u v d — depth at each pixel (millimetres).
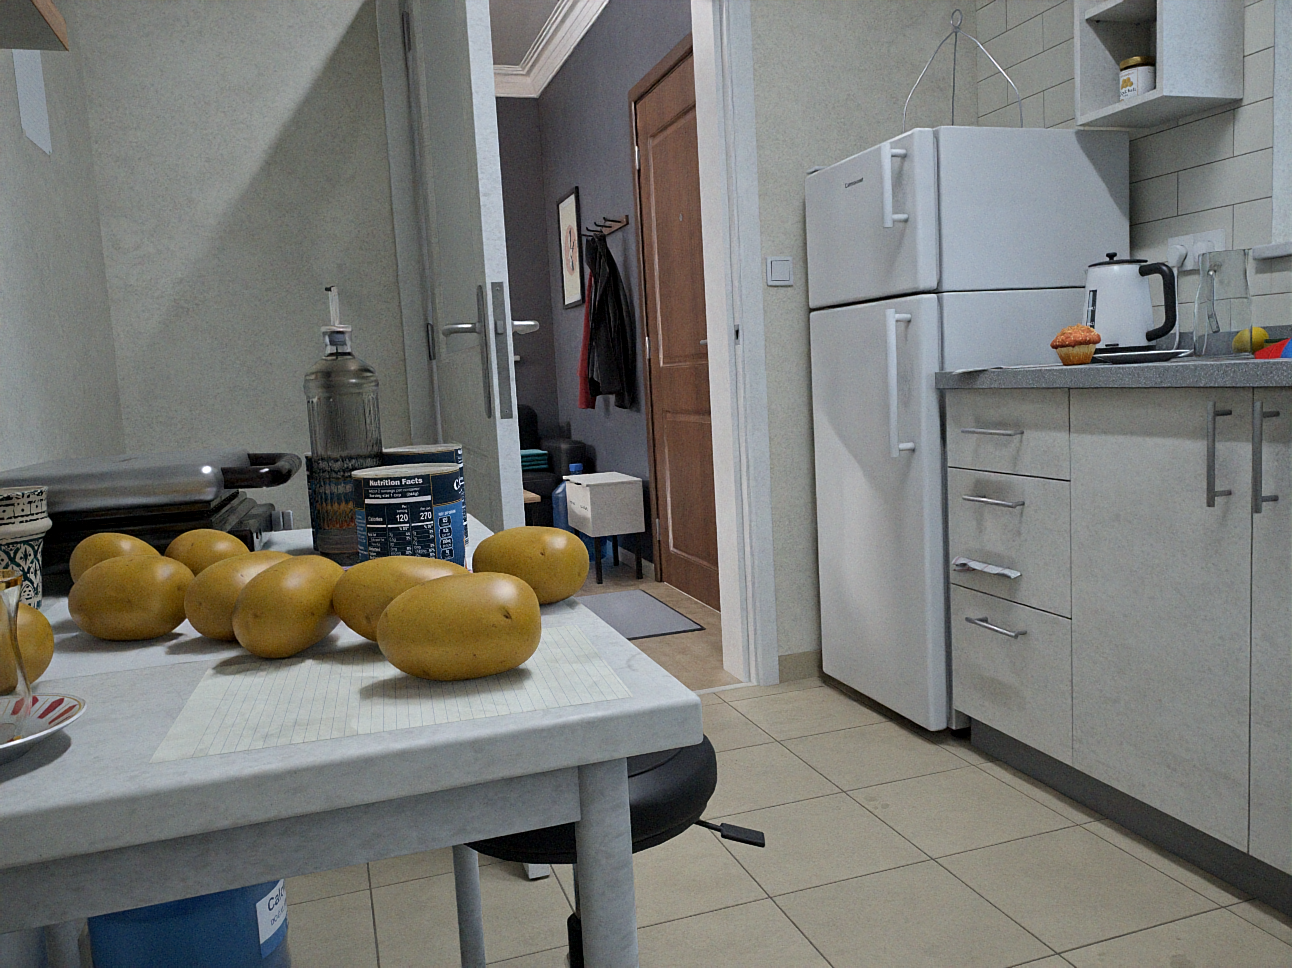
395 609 597
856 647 2703
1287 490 1503
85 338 2056
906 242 2311
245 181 2401
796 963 1570
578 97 5085
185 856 520
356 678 631
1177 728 1743
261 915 1471
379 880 1910
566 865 1928
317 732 535
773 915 1711
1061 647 2005
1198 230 2311
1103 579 1879
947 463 2345
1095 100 2338
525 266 5977
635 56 4201
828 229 2649
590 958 597
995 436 2143
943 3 2948
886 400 2452
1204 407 1631
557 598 788
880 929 1651
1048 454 1992
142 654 721
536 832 1052
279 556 764
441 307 2436
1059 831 1953
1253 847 1616
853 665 2728
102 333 2227
